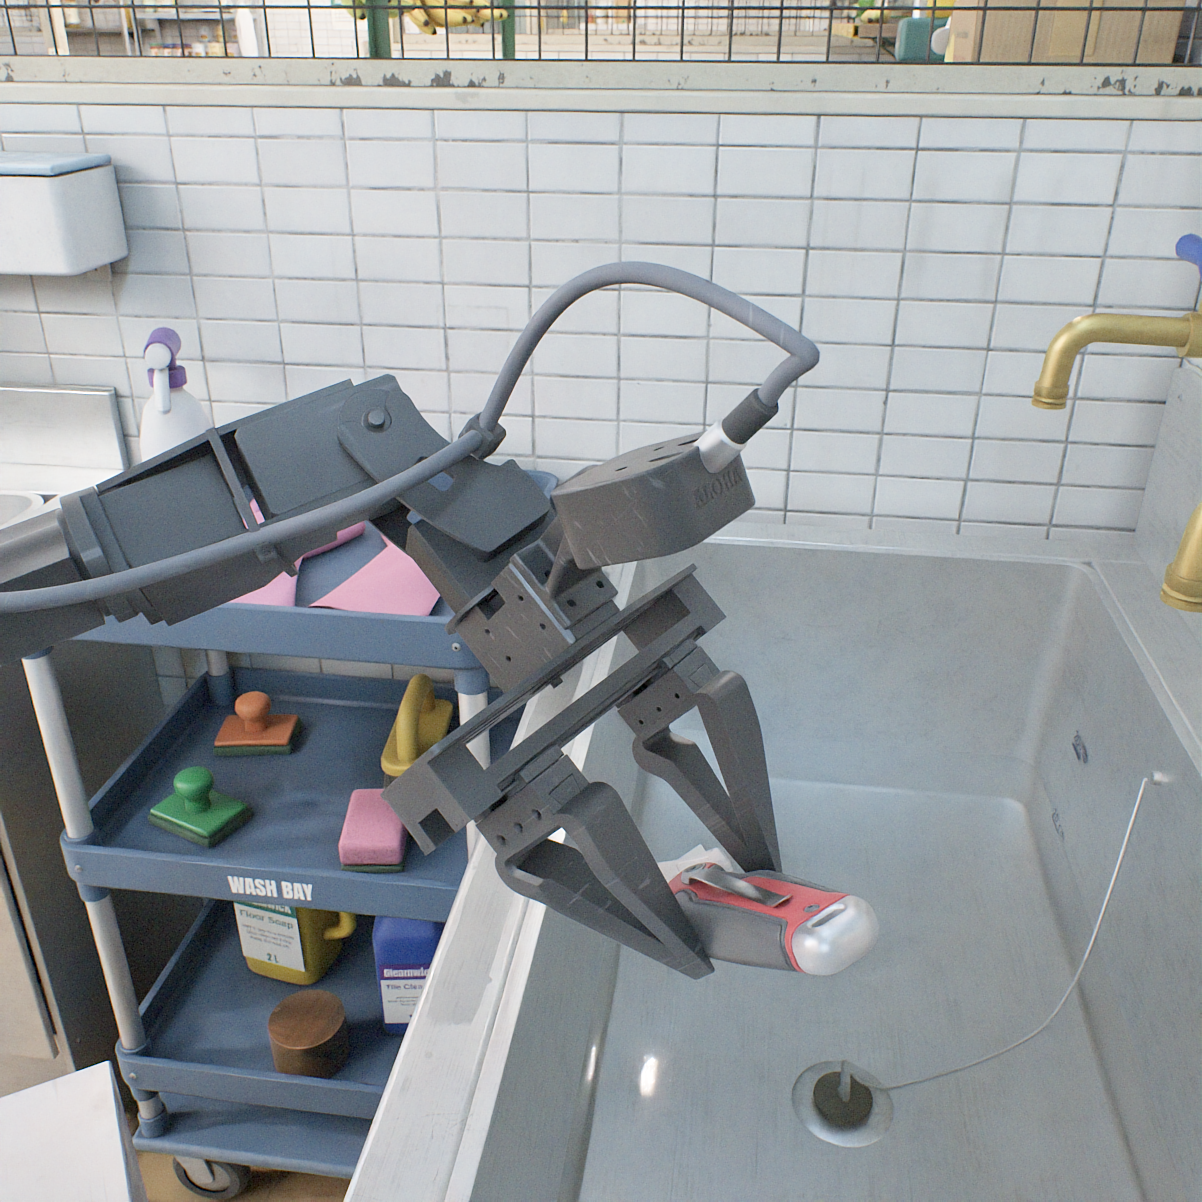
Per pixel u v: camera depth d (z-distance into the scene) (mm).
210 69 1240
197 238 1288
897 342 1230
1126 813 1014
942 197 1159
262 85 1231
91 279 1320
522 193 1216
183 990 1458
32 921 1326
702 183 1185
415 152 1212
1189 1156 826
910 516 1317
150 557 373
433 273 1268
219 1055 1367
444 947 703
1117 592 1145
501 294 1268
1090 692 1143
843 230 1186
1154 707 974
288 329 1322
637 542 323
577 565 344
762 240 1202
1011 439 1260
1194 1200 812
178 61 1241
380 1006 1386
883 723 1321
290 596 1077
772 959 339
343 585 1106
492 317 1281
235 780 1343
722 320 1246
